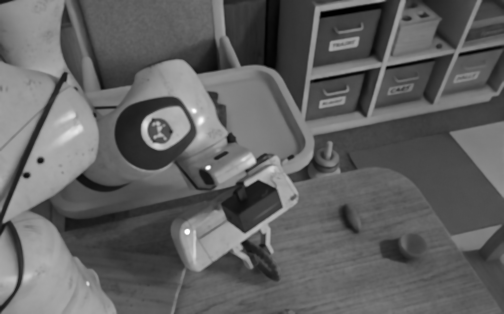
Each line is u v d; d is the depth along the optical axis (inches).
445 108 79.47
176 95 23.12
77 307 20.44
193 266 24.23
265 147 33.52
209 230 24.83
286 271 27.21
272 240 28.65
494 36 70.62
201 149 23.76
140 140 20.69
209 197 67.02
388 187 31.53
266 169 26.38
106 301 24.51
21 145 13.71
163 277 26.38
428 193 67.26
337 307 25.74
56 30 22.11
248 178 26.01
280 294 26.24
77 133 14.84
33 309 17.83
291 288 26.49
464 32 66.42
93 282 24.10
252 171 26.56
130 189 30.91
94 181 23.96
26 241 17.35
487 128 76.34
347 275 27.05
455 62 73.07
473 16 64.64
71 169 15.21
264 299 26.04
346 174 32.33
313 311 25.58
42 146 14.08
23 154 13.76
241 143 33.81
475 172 69.96
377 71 68.49
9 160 13.57
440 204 65.93
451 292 26.38
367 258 27.81
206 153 23.80
